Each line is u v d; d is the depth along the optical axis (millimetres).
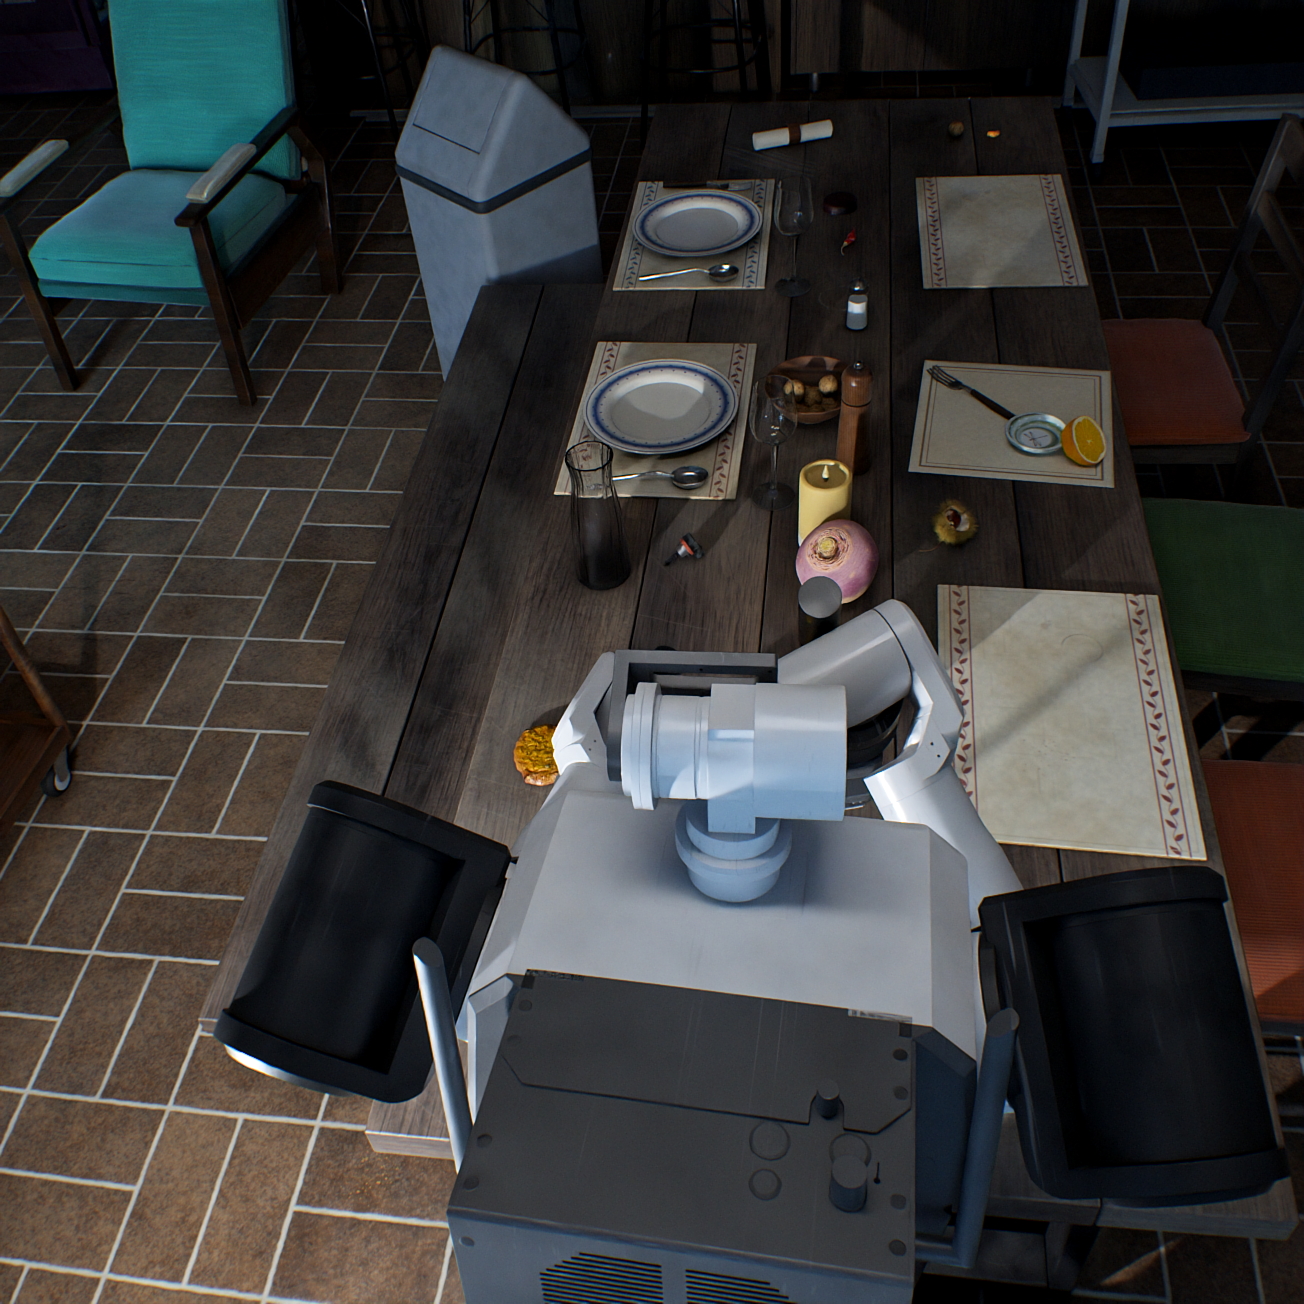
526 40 4829
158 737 2706
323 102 5047
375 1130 1266
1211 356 2586
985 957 659
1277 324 2349
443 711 2080
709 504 1915
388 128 4825
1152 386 2529
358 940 681
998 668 1631
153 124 3701
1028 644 1657
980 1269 1799
